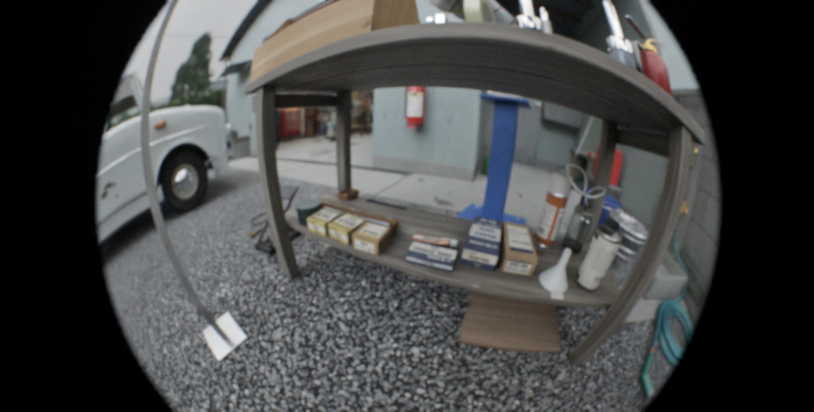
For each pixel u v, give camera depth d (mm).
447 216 643
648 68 79
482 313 495
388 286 623
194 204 938
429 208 1207
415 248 442
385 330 463
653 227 160
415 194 1399
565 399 194
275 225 505
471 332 438
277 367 295
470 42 198
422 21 1378
